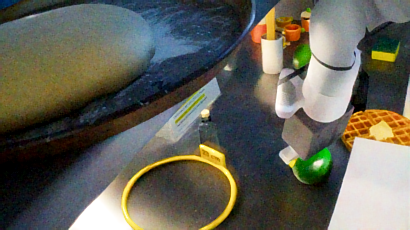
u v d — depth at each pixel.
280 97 0.579
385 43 1.091
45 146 0.214
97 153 0.231
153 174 0.801
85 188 0.224
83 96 0.257
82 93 0.256
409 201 0.531
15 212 0.190
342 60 0.469
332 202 0.673
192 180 0.772
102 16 0.315
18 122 0.243
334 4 0.423
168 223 0.686
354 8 0.420
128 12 0.347
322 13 0.435
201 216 0.691
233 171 0.778
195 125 0.927
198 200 0.724
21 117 0.242
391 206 0.531
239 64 1.132
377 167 0.602
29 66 0.254
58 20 0.308
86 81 0.259
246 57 1.189
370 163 0.612
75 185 0.216
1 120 0.240
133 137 0.260
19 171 0.218
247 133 0.875
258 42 1.261
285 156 0.653
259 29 1.225
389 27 1.261
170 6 0.423
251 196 0.715
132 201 0.743
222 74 1.118
